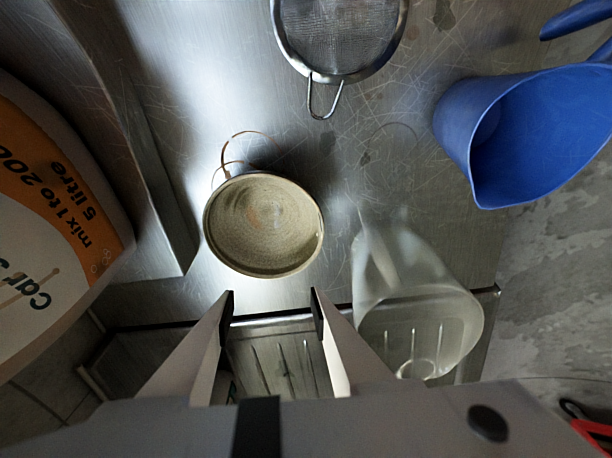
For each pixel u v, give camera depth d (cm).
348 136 34.3
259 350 52.7
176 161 35.3
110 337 48.7
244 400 5.7
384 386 7.9
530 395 6.1
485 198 26.6
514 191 27.4
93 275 26.4
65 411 42.8
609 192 137.4
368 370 9.0
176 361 9.3
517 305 171.4
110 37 28.8
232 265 34.4
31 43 25.6
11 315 20.6
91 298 26.4
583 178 133.6
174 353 9.7
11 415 38.4
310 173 36.3
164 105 32.2
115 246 29.6
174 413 5.4
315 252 33.4
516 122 31.0
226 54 29.9
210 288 44.7
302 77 31.2
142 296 45.3
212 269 43.0
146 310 46.7
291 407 5.7
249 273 34.9
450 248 42.1
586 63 21.0
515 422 5.5
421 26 29.1
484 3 28.5
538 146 28.4
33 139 24.3
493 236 41.3
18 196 22.3
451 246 41.9
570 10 25.9
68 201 25.3
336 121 33.4
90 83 26.6
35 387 39.8
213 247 33.0
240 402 5.6
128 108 29.6
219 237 34.1
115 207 30.5
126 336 49.4
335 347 10.4
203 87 31.4
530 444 5.1
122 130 28.6
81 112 27.7
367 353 9.9
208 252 41.6
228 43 29.5
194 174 36.1
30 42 25.6
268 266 36.1
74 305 24.5
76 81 26.6
